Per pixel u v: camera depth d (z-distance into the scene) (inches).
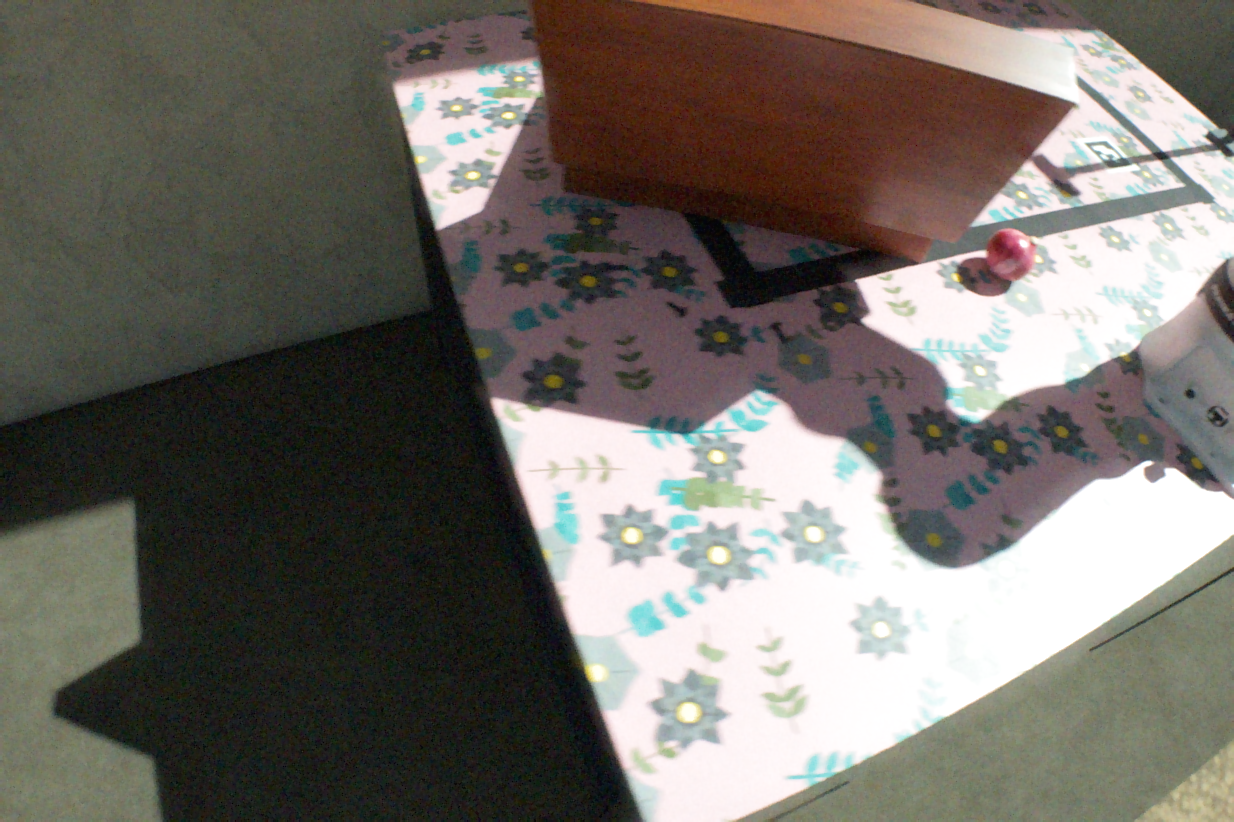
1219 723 46.21
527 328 26.35
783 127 22.14
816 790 43.83
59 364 52.09
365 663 46.81
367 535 52.13
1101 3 59.35
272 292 55.80
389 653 47.36
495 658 47.81
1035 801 43.31
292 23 39.49
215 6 36.65
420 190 45.78
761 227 30.16
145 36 36.16
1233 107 82.23
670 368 25.75
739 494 23.11
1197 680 48.30
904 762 44.97
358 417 57.77
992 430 25.17
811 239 30.13
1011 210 32.78
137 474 53.17
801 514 22.83
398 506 53.65
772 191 25.85
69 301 48.05
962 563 22.11
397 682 46.29
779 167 24.31
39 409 54.72
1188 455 25.14
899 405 25.51
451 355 50.66
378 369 60.56
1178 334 25.68
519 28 38.93
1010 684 48.21
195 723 43.13
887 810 43.11
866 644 20.48
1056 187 34.43
